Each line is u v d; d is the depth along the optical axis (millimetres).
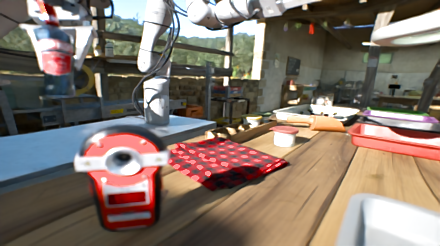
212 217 317
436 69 2535
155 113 878
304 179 447
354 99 8650
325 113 1305
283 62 6269
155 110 874
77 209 320
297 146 664
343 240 215
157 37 778
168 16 751
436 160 577
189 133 844
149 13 735
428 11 6330
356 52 8862
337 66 9387
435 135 701
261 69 5322
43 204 328
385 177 463
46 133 711
